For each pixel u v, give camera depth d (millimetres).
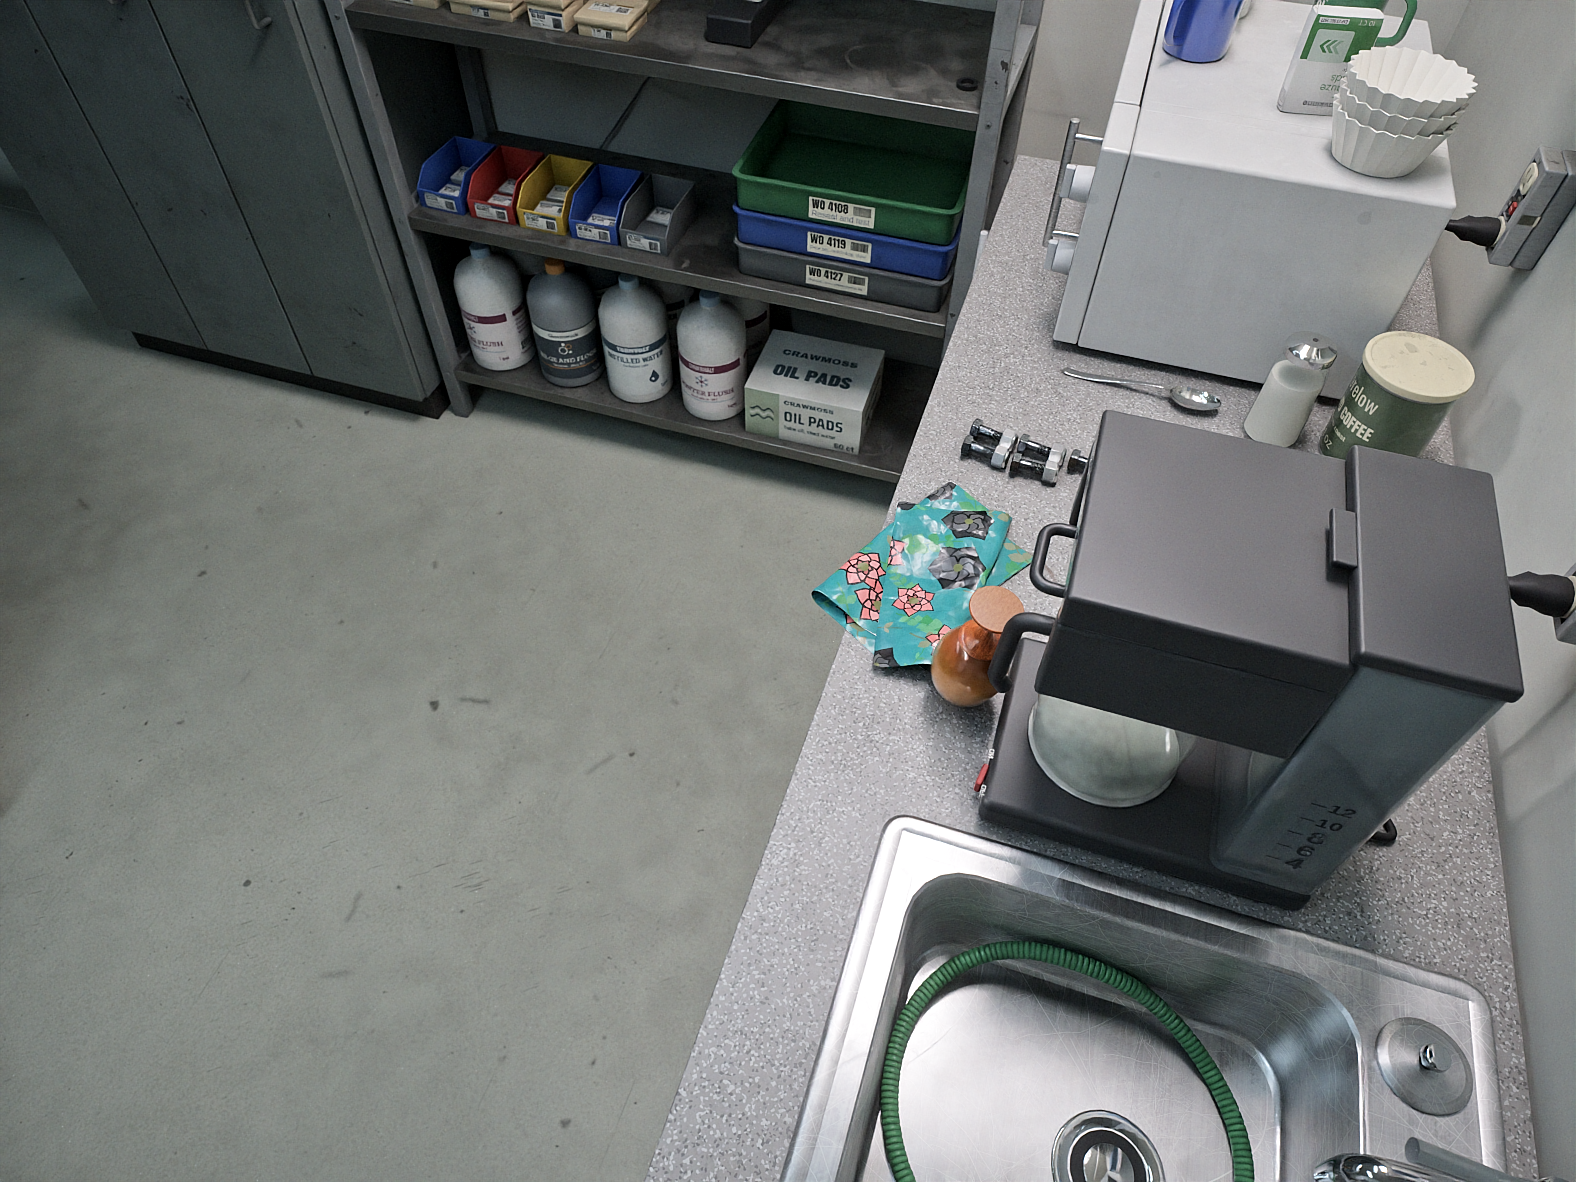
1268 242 1125
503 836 1851
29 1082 1586
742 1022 792
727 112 2158
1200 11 1187
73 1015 1649
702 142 2228
